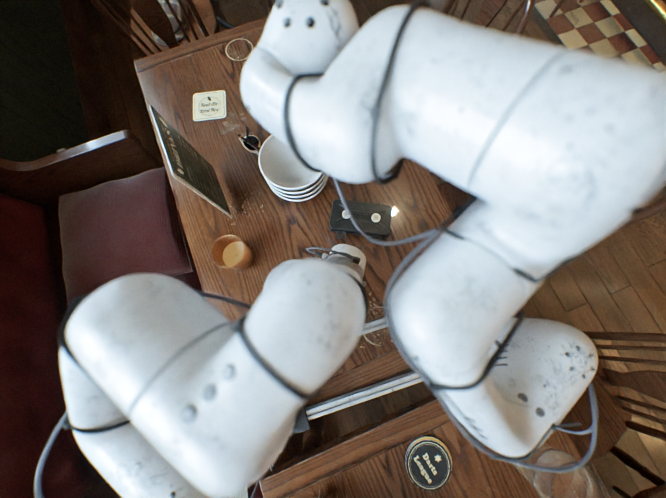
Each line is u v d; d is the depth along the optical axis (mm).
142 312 152
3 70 1010
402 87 142
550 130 106
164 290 170
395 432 516
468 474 499
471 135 127
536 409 246
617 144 95
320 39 188
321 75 190
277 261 594
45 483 600
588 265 1330
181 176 425
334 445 516
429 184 633
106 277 761
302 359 138
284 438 154
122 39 1673
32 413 620
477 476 499
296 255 596
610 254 1342
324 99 154
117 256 760
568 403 250
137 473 237
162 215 809
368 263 591
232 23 1695
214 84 701
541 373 257
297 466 504
